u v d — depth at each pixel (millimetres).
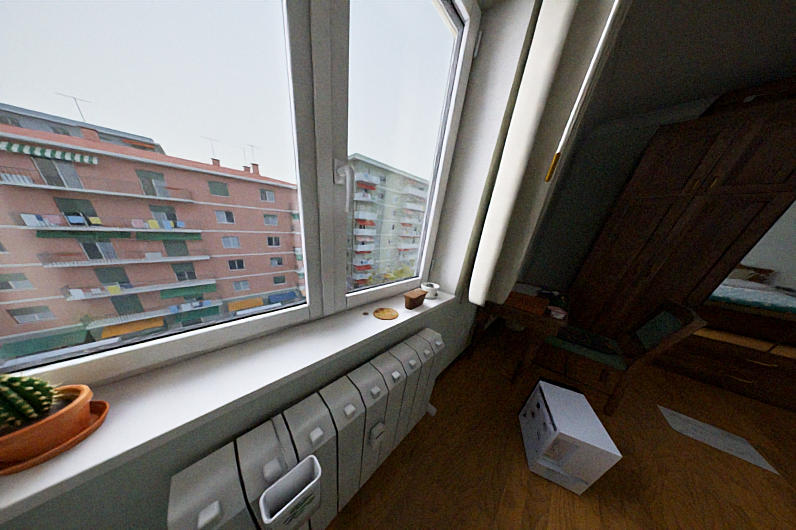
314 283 527
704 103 1431
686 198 1275
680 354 1418
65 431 241
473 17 585
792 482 825
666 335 926
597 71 524
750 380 1240
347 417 419
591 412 778
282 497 336
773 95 1055
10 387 213
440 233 906
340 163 450
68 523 241
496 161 727
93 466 229
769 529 681
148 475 284
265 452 329
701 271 1291
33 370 273
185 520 256
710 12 889
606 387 1293
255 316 467
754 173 1105
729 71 1179
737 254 1188
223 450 325
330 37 355
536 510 692
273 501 321
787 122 1021
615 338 1647
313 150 410
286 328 539
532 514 681
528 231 667
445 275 932
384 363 558
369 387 482
